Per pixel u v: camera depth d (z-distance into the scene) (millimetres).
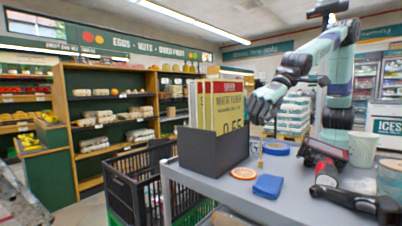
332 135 823
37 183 1601
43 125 1631
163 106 2910
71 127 1832
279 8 4499
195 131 560
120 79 2349
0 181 1016
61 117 1864
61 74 1653
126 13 4529
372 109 3011
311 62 537
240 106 665
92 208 1740
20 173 2588
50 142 1642
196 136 560
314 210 384
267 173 561
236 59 7981
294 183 496
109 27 4613
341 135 802
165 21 5147
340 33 638
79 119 2024
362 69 5197
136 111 2434
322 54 589
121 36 2057
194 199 1089
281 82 514
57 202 1721
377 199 343
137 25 5190
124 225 873
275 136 2327
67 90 1920
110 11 4384
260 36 6909
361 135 612
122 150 2150
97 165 2204
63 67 1837
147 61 5526
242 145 664
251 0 4035
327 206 395
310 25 5786
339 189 401
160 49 2476
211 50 7855
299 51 573
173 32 6147
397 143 2867
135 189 742
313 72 6086
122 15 4642
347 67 725
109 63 2043
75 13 4044
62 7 3862
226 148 574
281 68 532
